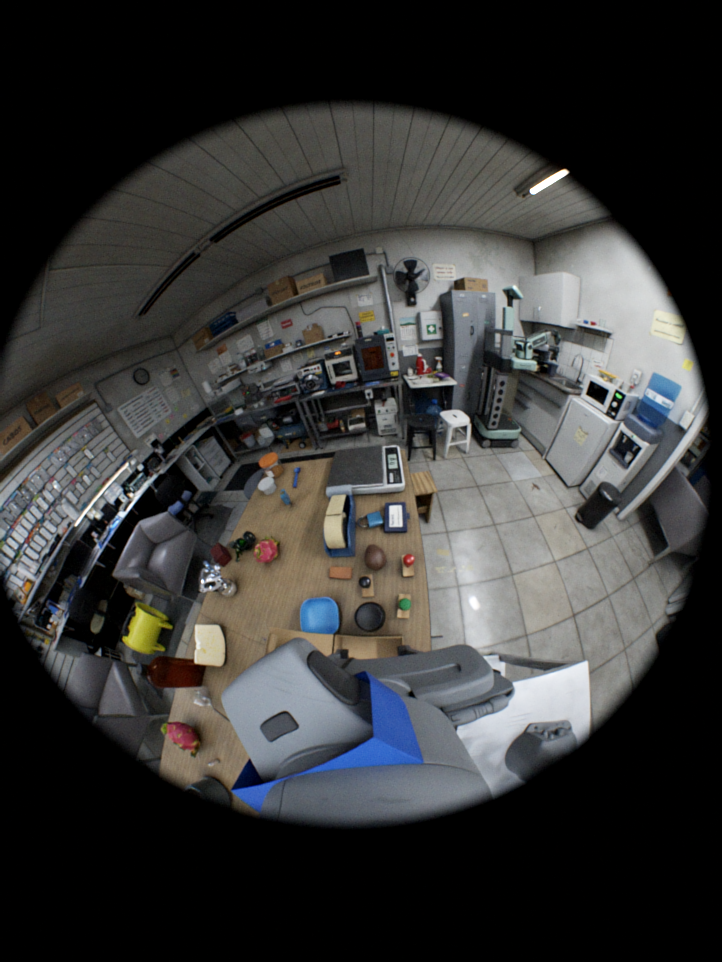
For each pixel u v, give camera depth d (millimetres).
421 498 1541
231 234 632
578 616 411
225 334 1898
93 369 835
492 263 1039
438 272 1325
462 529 1277
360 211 729
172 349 2023
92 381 861
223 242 682
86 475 877
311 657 55
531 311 1143
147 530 1146
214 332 1794
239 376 2527
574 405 905
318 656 59
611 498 541
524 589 759
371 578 427
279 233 854
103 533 995
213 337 1914
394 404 2196
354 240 1190
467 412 2168
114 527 1030
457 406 2139
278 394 2203
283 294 1535
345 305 1784
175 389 2226
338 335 1969
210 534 1833
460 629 756
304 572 493
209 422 2683
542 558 838
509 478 1469
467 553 1122
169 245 395
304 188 369
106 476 1147
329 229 972
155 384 1838
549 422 1289
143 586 781
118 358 1149
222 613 405
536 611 613
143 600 1124
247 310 1654
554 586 655
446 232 935
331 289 1583
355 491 663
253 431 2964
